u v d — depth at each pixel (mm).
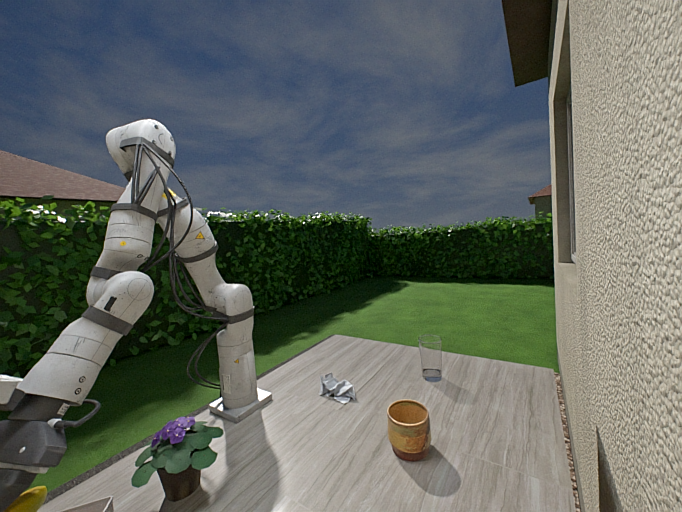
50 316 2839
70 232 2897
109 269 472
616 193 497
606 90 538
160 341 3653
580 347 1019
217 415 761
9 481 310
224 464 590
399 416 632
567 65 1463
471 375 864
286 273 5519
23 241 2705
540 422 640
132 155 560
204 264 706
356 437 638
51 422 352
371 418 700
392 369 940
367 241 8092
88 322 424
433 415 693
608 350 599
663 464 342
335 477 537
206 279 739
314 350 1149
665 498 340
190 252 666
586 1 692
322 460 580
